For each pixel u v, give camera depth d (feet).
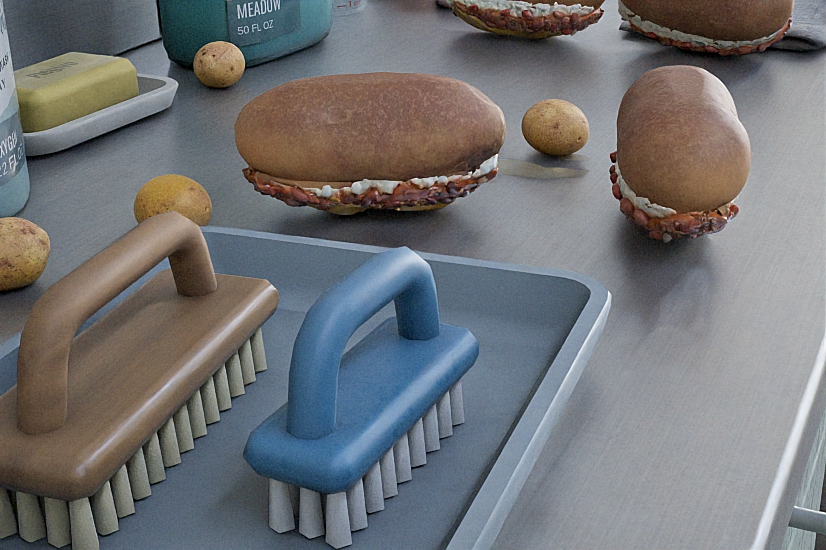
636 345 1.723
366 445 1.277
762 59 3.119
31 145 2.492
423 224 2.155
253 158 2.110
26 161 2.521
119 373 1.409
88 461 1.253
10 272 1.892
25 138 2.480
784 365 1.660
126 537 1.327
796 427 1.520
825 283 1.894
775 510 1.370
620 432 1.515
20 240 1.899
